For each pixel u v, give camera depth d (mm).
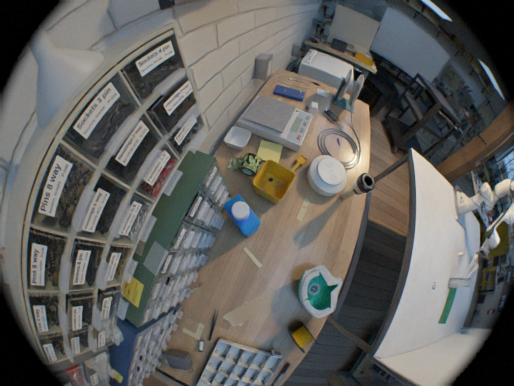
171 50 82
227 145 523
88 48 58
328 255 425
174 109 119
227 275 405
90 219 76
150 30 65
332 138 562
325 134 567
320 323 353
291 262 419
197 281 395
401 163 857
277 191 485
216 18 211
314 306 357
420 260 497
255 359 309
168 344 310
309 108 573
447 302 353
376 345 383
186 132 159
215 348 320
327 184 446
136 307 175
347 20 667
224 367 293
